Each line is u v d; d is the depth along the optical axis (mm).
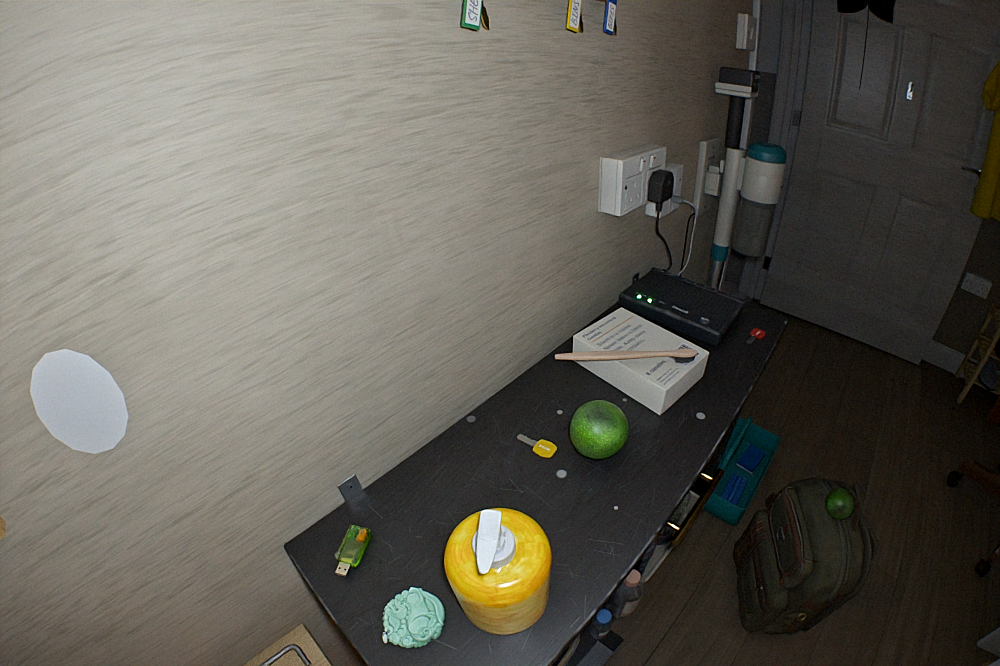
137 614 297
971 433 1279
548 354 657
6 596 179
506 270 543
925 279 1496
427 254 440
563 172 551
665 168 727
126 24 170
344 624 337
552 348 697
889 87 1264
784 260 1973
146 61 192
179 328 279
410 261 428
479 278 512
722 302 694
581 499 448
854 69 1330
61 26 138
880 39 1186
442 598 362
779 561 809
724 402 550
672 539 472
